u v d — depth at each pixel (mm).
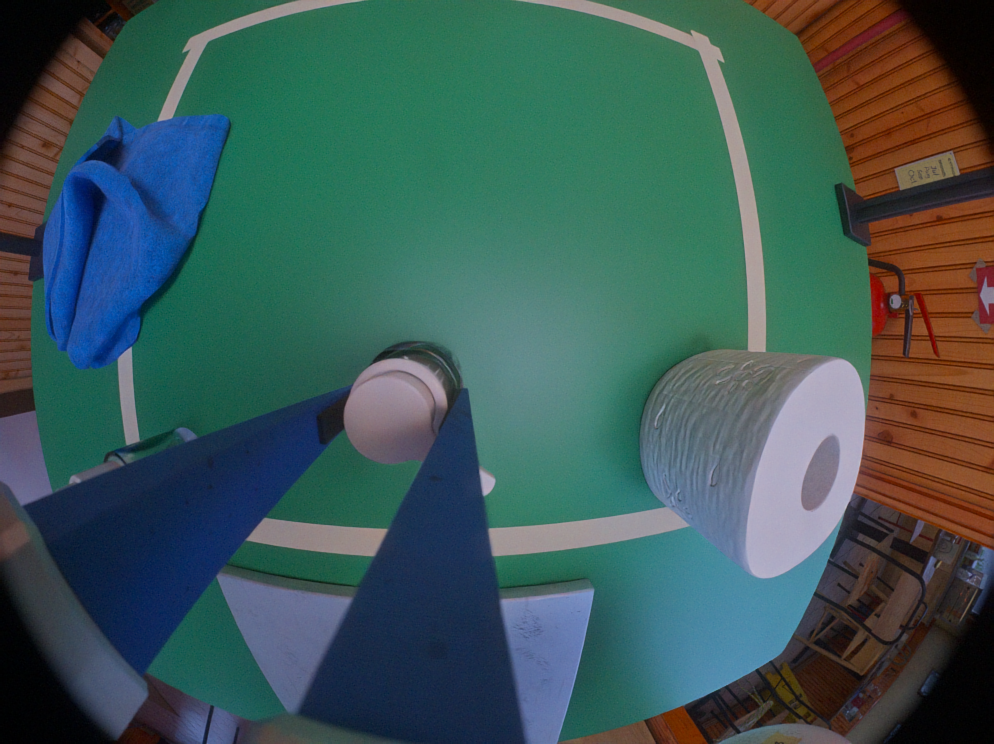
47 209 115
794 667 1450
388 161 167
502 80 170
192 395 162
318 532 178
